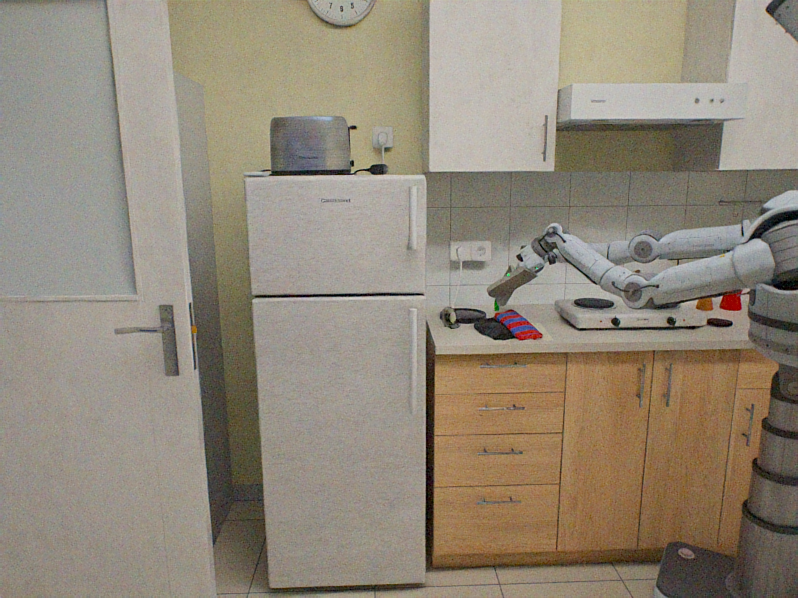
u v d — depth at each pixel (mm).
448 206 2384
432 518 2102
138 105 1493
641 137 2364
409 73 2277
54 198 1558
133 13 1448
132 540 1753
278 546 1964
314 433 1884
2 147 1529
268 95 2272
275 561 1975
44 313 1606
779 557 1568
